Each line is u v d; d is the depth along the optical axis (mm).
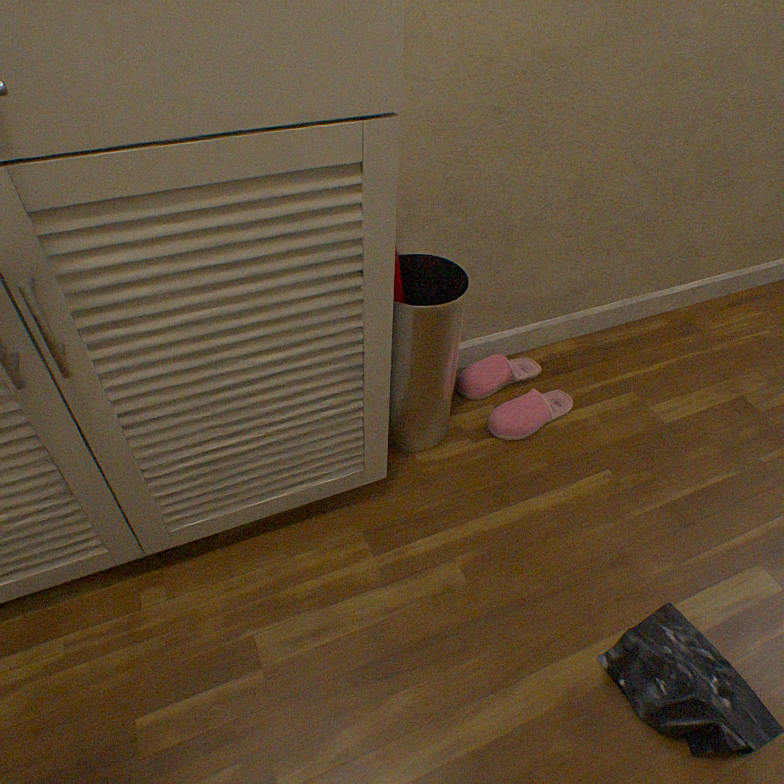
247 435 964
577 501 1263
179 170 639
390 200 773
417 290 1256
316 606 1074
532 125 1168
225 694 958
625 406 1482
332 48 619
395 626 1051
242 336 826
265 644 1021
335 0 590
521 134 1171
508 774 886
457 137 1118
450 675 991
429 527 1205
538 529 1209
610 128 1251
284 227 741
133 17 532
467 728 932
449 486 1283
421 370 1169
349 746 908
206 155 640
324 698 959
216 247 729
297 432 1008
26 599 1066
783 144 1514
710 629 1061
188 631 1033
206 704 946
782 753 914
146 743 902
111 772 872
